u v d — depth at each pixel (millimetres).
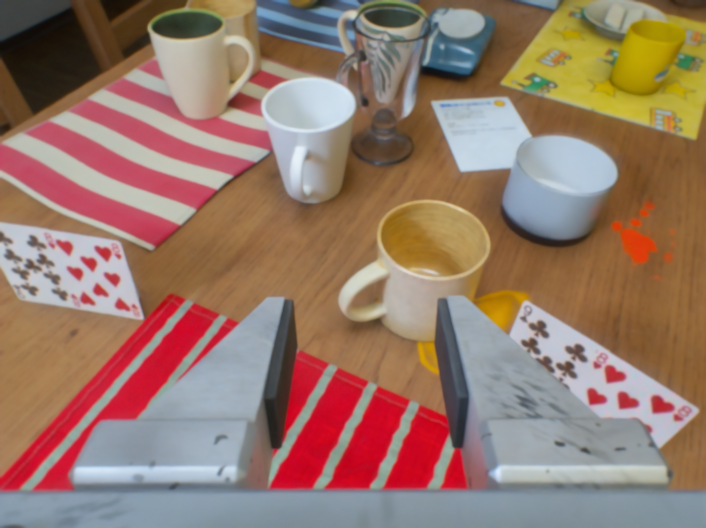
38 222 540
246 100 696
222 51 611
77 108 672
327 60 776
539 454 79
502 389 95
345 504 66
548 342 377
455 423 100
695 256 529
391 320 449
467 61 731
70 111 667
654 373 439
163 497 68
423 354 446
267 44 804
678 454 394
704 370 442
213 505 67
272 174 599
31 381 422
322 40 809
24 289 463
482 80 747
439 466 383
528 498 67
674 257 527
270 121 492
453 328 113
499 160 624
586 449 79
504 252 527
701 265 521
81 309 469
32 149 615
